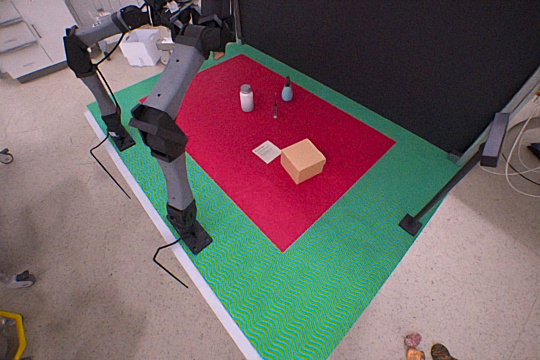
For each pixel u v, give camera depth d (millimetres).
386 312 1281
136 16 791
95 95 920
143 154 1058
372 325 1245
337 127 1142
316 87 1347
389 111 1141
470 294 1318
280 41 1426
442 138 1017
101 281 1402
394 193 913
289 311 678
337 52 1179
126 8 803
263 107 1243
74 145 2107
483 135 855
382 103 1146
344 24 1073
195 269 757
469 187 1764
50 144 2121
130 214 1678
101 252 1511
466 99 871
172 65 541
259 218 859
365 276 732
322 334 641
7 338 1211
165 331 1245
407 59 954
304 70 1410
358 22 1021
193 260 772
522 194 1714
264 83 1377
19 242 1551
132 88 1376
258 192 927
